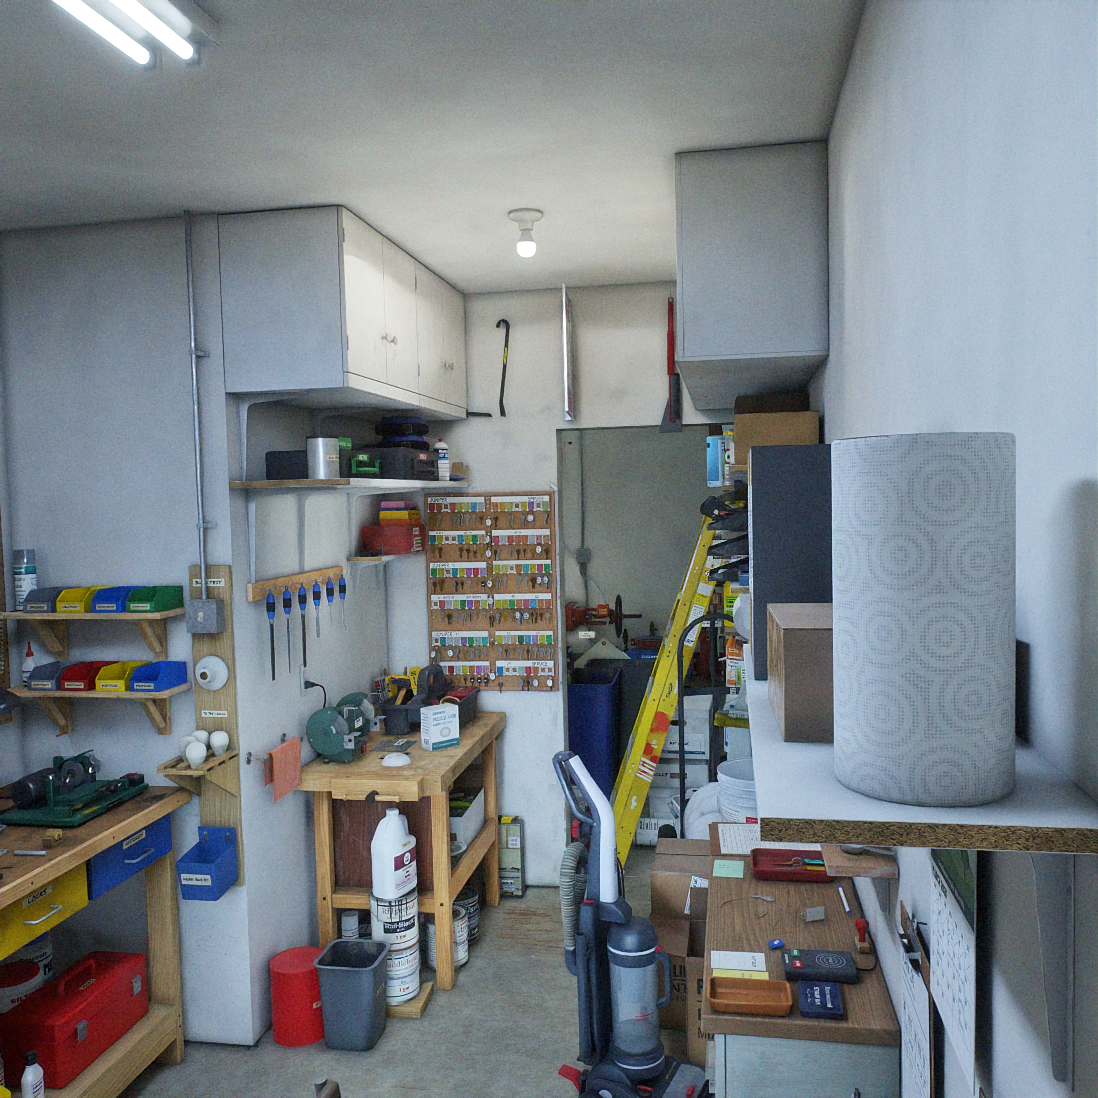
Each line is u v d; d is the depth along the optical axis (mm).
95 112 2269
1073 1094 790
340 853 3728
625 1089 2766
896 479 722
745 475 3306
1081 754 761
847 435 2226
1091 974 746
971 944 1045
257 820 3289
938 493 712
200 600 3100
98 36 1902
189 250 3050
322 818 3641
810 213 2582
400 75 2111
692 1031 2989
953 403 1175
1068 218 772
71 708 3279
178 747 3060
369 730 3846
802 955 1829
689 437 7754
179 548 3175
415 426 3824
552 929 4073
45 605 3091
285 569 3523
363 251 3185
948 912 1155
